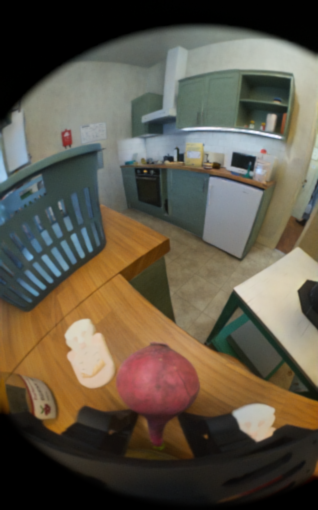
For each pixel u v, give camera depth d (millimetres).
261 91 578
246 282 405
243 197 1120
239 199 1156
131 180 1910
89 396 84
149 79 805
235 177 1040
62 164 95
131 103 1078
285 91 446
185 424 65
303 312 330
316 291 330
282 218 1504
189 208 1607
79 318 153
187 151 1180
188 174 1303
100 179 1681
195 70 577
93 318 158
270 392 108
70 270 199
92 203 181
